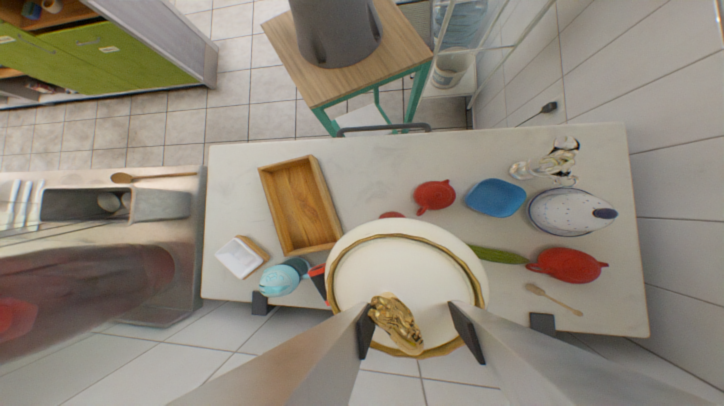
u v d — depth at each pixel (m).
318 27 0.443
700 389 0.351
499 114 0.997
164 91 1.736
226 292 0.548
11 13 1.064
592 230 0.362
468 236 0.457
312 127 1.474
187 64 1.405
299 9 0.418
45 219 0.519
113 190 0.573
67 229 0.689
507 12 0.920
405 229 0.132
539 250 0.431
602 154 0.426
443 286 0.099
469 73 1.144
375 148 0.510
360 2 0.417
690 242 0.380
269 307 0.532
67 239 0.686
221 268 0.556
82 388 0.354
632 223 0.408
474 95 1.144
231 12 1.683
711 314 0.357
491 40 1.059
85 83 1.566
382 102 1.400
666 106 0.409
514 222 0.444
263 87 1.572
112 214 0.646
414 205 0.483
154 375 0.381
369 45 0.506
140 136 1.741
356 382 0.365
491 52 1.061
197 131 1.644
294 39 0.574
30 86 1.724
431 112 1.338
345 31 0.453
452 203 0.426
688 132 0.380
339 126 1.203
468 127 1.290
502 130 0.463
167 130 1.697
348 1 0.401
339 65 0.533
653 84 0.428
